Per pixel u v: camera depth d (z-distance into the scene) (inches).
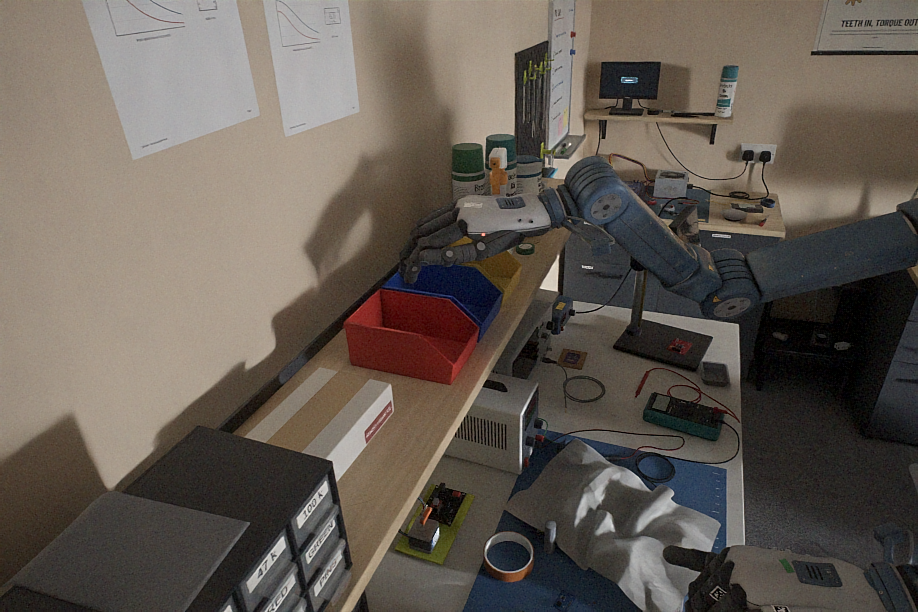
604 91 107.90
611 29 106.96
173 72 25.69
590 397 54.34
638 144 114.50
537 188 52.21
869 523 83.78
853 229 43.81
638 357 59.62
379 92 42.11
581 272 111.22
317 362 34.93
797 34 97.45
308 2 33.41
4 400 21.10
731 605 24.53
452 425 29.62
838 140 102.29
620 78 106.05
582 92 110.27
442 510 42.65
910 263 43.12
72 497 24.15
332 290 40.12
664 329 62.85
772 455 96.06
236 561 16.77
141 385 26.55
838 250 43.38
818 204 108.04
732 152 109.18
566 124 98.88
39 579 16.44
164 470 20.05
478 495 44.62
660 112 107.94
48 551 17.28
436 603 37.06
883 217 43.54
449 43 51.99
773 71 101.03
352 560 22.91
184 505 18.66
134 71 23.95
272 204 33.08
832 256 43.31
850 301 105.66
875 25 93.18
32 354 21.79
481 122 62.37
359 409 28.13
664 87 108.24
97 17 22.20
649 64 103.55
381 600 37.39
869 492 88.64
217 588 16.04
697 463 46.51
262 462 20.21
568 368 58.44
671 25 103.30
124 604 15.70
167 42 25.19
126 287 25.09
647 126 112.39
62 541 17.54
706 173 112.49
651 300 108.76
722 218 99.80
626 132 114.27
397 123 45.26
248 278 32.12
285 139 33.32
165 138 25.80
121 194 24.24
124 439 26.12
